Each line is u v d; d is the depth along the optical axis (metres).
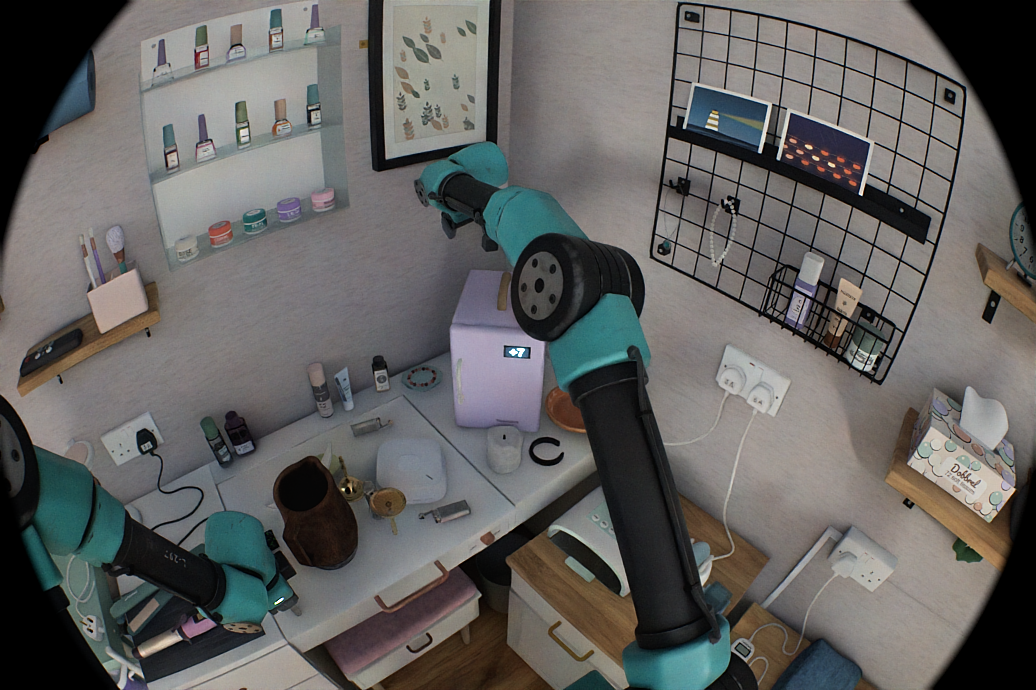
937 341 0.513
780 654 0.849
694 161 0.759
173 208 0.651
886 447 0.638
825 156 0.545
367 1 0.686
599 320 0.449
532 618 0.993
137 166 0.562
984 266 0.333
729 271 0.797
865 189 0.519
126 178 0.556
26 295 0.471
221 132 0.648
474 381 0.967
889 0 0.340
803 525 0.833
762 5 0.513
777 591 0.921
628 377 0.441
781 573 0.914
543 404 1.130
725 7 0.549
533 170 1.076
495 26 0.862
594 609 0.837
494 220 0.565
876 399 0.636
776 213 0.679
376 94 0.792
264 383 0.964
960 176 0.391
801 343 0.729
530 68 0.942
